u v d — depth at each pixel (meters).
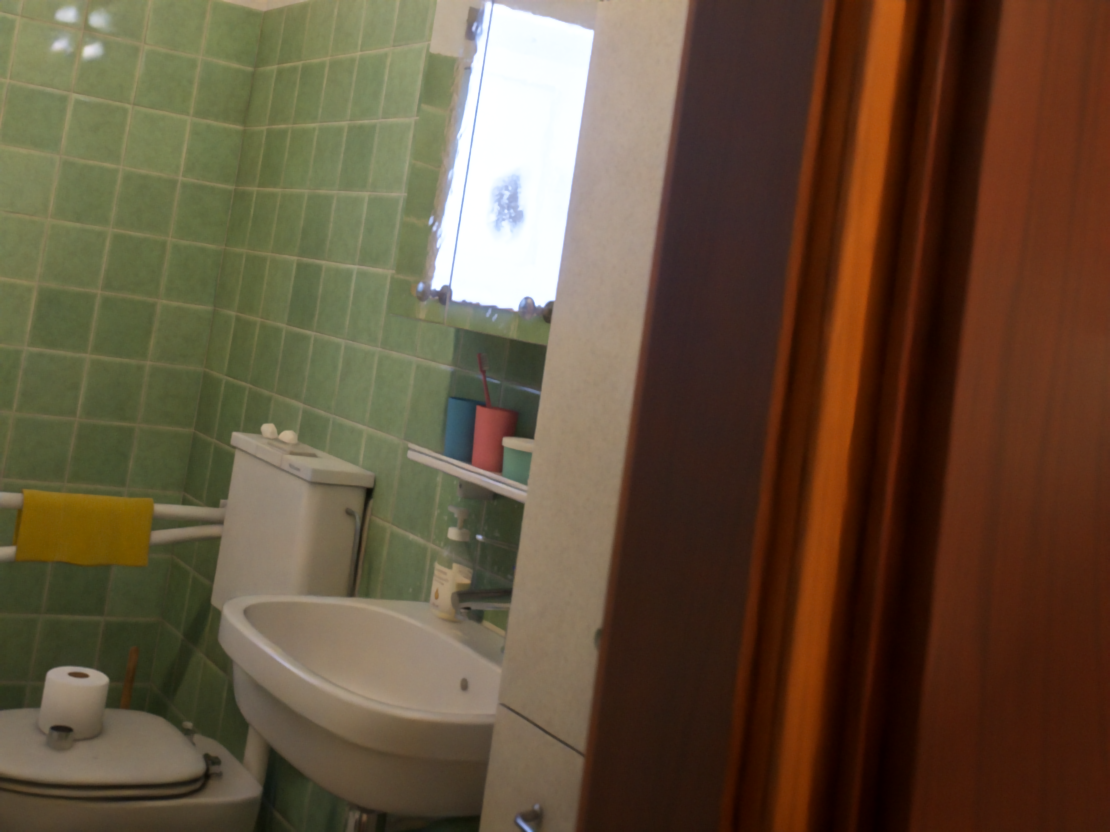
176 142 3.626
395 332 2.804
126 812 2.564
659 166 1.649
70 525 3.078
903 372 0.757
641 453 0.868
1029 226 0.753
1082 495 0.755
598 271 1.716
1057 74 0.762
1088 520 0.755
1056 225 0.758
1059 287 0.757
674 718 0.804
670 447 0.846
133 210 3.575
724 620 0.783
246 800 2.674
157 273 3.600
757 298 0.804
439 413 2.605
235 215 3.654
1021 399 0.747
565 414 1.723
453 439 2.378
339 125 3.203
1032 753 0.739
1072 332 0.758
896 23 0.790
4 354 3.431
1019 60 0.756
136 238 3.577
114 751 2.656
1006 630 0.738
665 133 1.651
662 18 1.695
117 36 3.562
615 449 1.628
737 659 0.770
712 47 0.878
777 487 0.781
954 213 0.760
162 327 3.605
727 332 0.821
